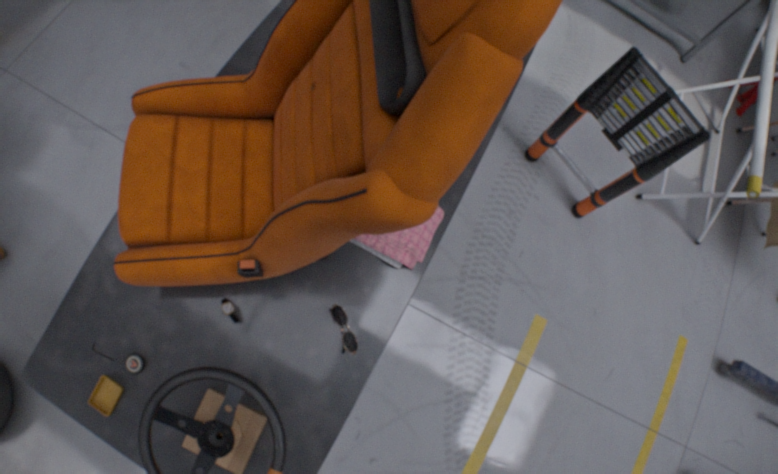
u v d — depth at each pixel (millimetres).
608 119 1588
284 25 791
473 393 1860
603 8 2579
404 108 523
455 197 1240
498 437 1823
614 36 2522
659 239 2183
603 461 1848
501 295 1987
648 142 1484
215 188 1002
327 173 731
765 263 2267
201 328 1061
